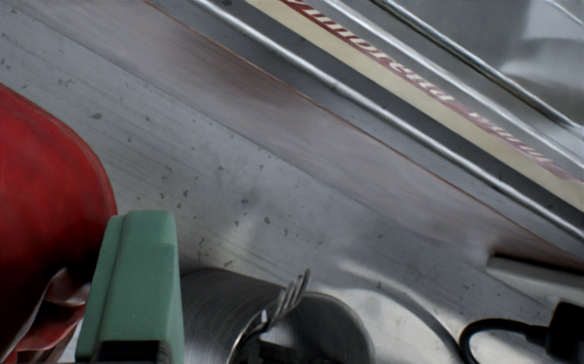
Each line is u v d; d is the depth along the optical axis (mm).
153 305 191
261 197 653
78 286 224
